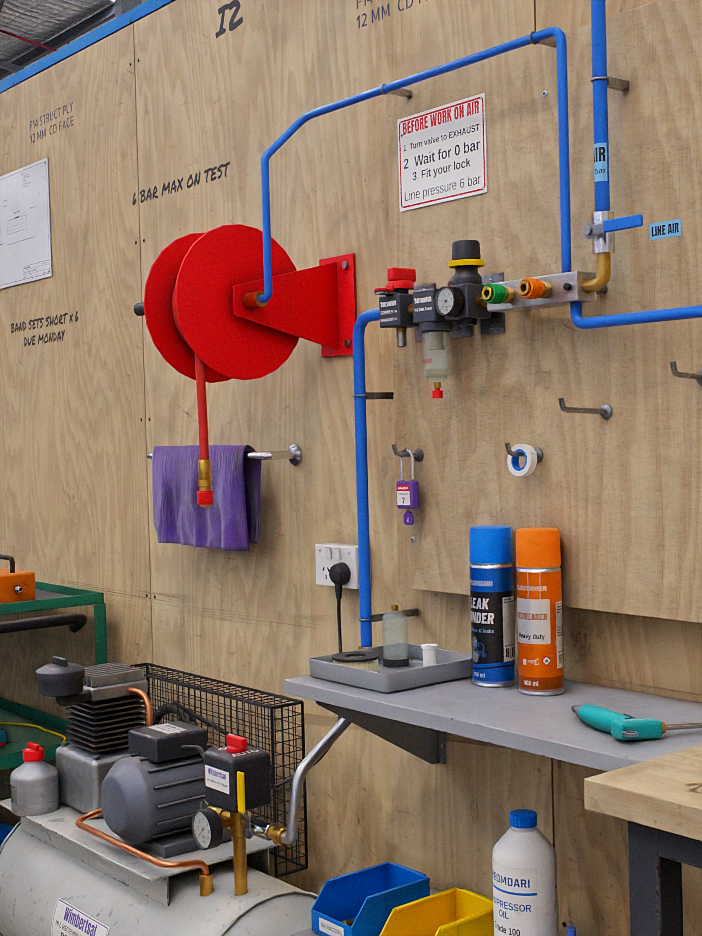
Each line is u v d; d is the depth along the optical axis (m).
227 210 2.581
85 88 3.029
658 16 1.677
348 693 1.854
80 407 3.107
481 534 1.866
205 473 2.155
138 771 2.225
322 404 2.361
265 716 2.541
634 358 1.727
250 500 2.492
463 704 1.760
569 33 1.795
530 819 1.748
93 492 3.071
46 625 2.784
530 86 1.855
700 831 1.197
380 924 1.942
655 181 1.690
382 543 2.242
